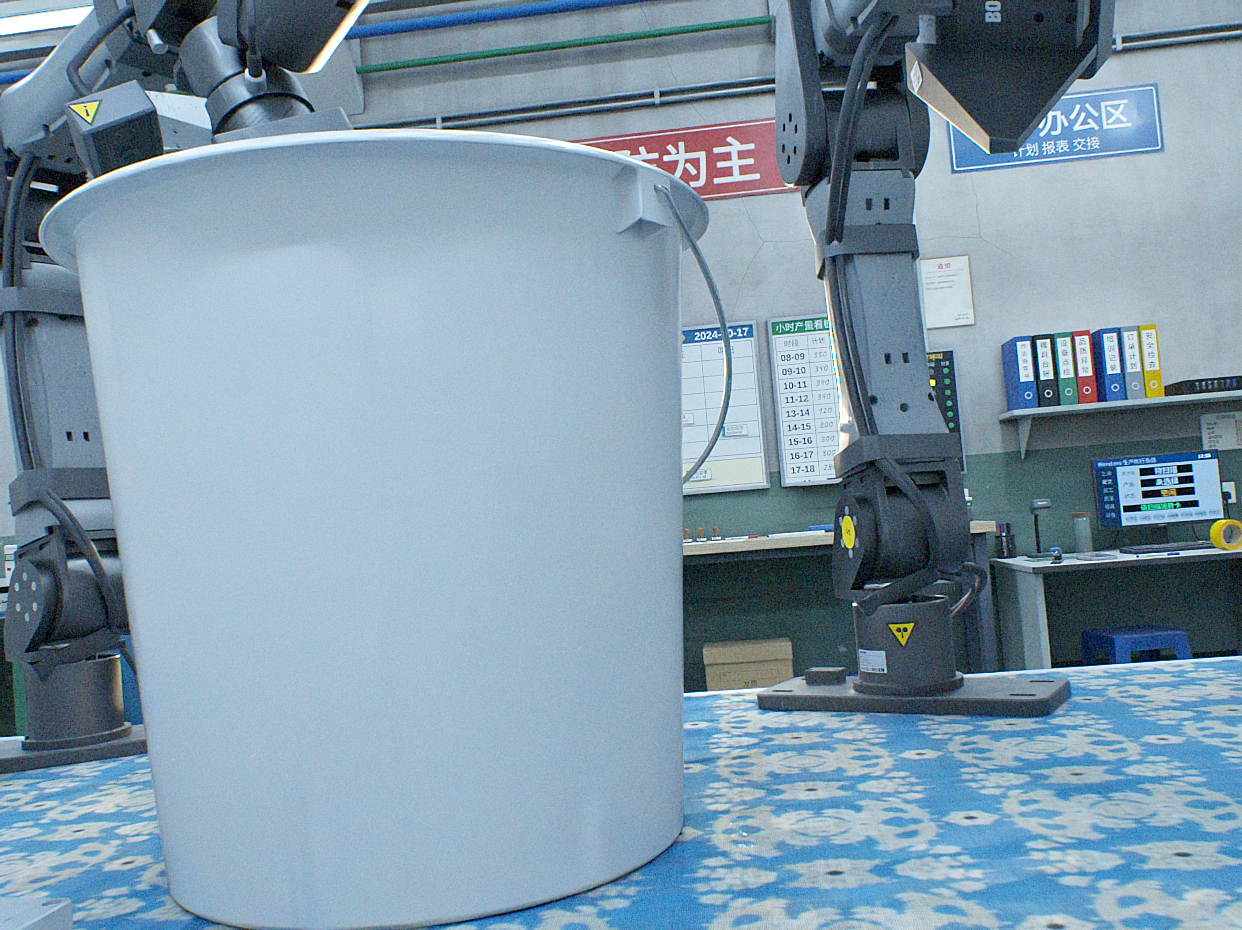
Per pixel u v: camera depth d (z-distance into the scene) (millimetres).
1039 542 4597
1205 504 4515
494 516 380
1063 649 4677
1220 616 4617
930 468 686
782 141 755
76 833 548
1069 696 688
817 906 367
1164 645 4148
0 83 5121
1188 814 433
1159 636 4149
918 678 691
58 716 745
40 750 740
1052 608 4688
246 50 629
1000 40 442
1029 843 414
